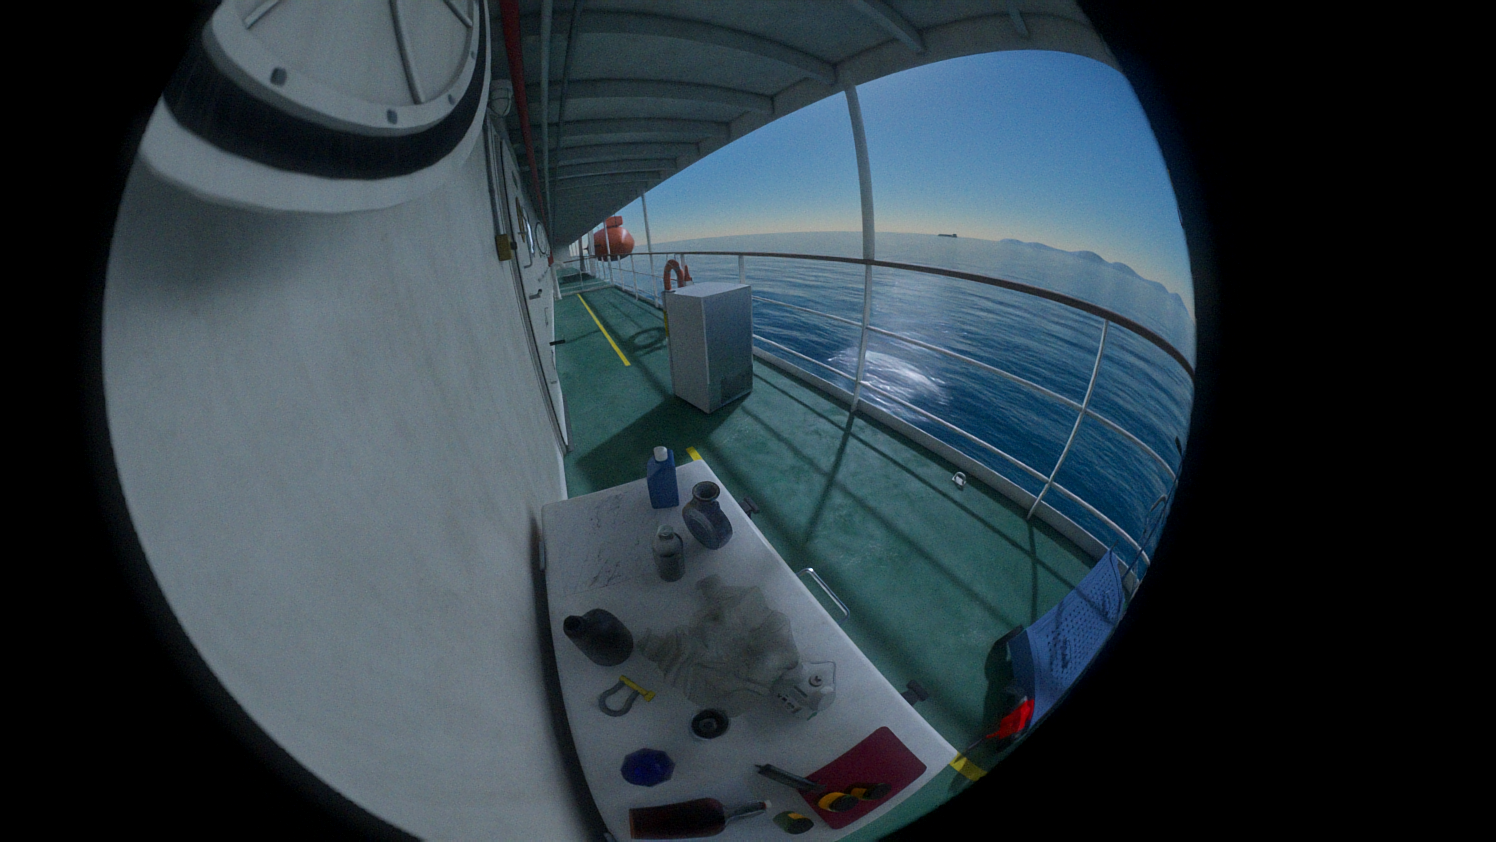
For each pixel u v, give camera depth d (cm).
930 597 55.4
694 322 194.4
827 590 40.4
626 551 57.1
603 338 422.3
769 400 214.8
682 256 404.0
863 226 141.4
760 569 47.9
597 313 589.9
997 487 78.3
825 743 11.9
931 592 57.0
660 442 187.6
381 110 9.9
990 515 69.5
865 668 22.0
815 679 21.7
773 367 265.6
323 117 6.2
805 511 117.2
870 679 19.6
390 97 10.7
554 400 181.4
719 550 54.4
